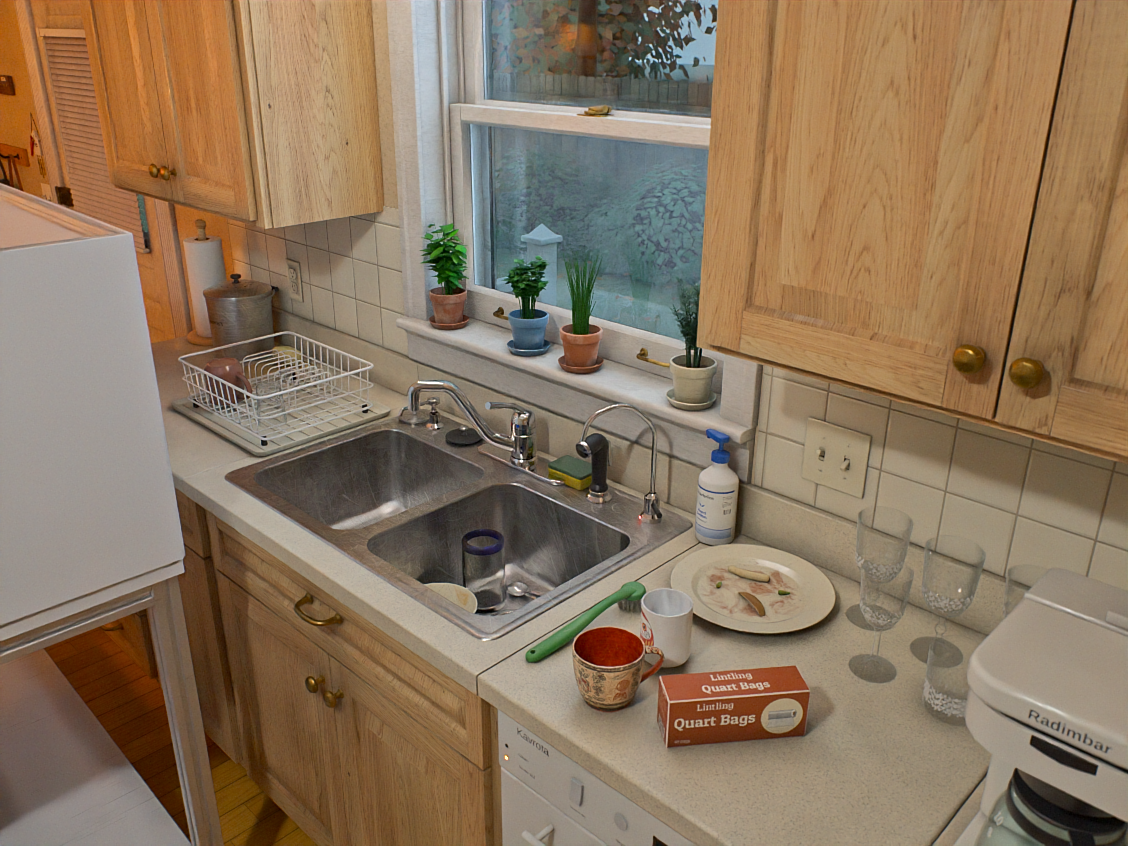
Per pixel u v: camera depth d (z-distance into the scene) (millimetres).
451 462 2105
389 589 1599
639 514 1842
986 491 1436
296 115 2076
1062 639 909
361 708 1767
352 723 1797
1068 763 816
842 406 1569
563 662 1419
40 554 1517
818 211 1141
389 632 1536
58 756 2184
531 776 1409
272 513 1843
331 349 2368
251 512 1847
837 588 1609
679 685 1253
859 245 1116
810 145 1125
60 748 2208
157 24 2150
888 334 1128
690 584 1590
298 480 2092
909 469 1516
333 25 2081
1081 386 987
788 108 1134
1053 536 1384
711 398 1810
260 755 2206
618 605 1548
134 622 2607
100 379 1505
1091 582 1000
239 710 2200
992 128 978
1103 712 812
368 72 2174
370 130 2219
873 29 1037
